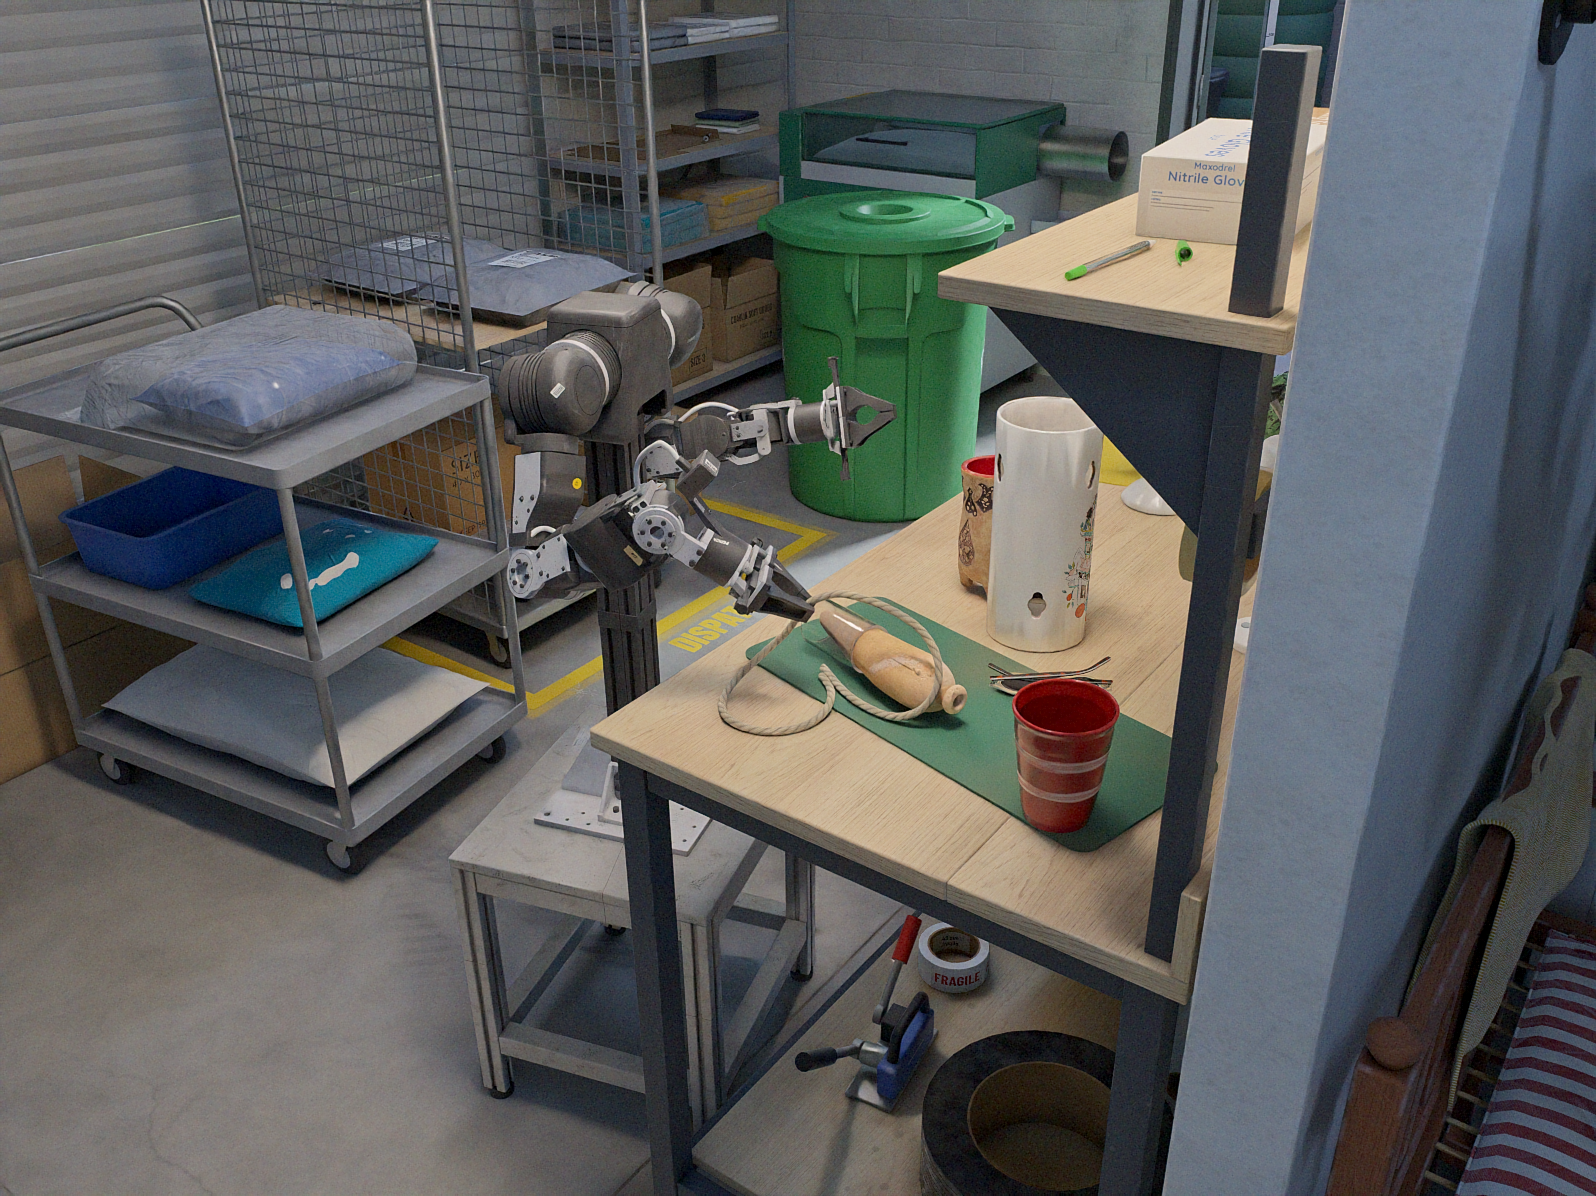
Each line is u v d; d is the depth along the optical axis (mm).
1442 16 758
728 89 5357
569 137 4761
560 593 1666
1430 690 1059
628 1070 2080
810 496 4248
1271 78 883
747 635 1740
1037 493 1597
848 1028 2058
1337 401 870
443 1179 2079
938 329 3900
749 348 5295
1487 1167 1506
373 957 2513
